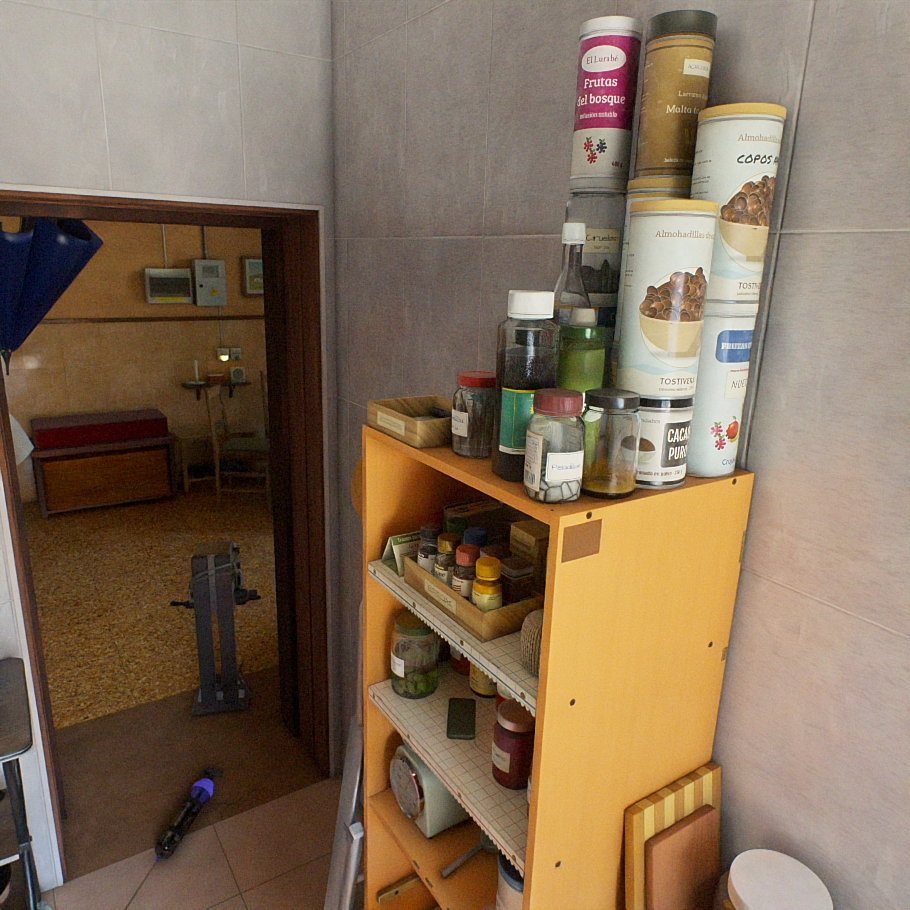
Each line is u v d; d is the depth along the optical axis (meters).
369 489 1.200
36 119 1.587
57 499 4.841
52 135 1.610
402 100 1.629
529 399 0.862
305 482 2.307
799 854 0.991
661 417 0.858
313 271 2.050
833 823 0.942
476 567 0.995
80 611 3.607
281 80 1.851
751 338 0.909
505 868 1.014
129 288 5.149
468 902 1.151
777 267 0.911
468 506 1.284
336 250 2.031
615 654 0.895
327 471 2.203
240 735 2.718
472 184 1.442
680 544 0.914
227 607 2.775
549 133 1.235
